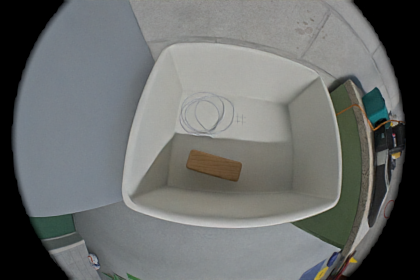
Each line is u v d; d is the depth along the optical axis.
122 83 0.210
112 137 0.206
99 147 0.169
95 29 0.080
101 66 0.136
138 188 0.195
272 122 0.417
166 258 0.747
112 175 0.205
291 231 0.804
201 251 0.786
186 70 0.340
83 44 0.074
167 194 0.252
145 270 0.664
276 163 0.379
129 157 0.177
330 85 0.280
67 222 0.562
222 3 0.149
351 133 0.199
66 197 0.075
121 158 0.240
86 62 0.098
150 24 0.197
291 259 0.683
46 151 0.050
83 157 0.127
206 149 0.392
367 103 0.129
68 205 0.074
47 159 0.051
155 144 0.268
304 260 0.638
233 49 0.248
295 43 0.201
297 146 0.366
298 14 0.117
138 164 0.198
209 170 0.327
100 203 0.155
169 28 0.219
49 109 0.052
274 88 0.363
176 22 0.203
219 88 0.418
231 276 0.679
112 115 0.199
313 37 0.155
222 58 0.282
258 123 0.415
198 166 0.330
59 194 0.062
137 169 0.194
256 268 0.698
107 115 0.184
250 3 0.137
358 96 0.159
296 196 0.267
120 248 0.726
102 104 0.165
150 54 0.289
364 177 0.119
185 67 0.327
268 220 0.151
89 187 0.134
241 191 0.358
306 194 0.267
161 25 0.206
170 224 0.857
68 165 0.093
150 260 0.722
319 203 0.164
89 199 0.127
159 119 0.277
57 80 0.054
